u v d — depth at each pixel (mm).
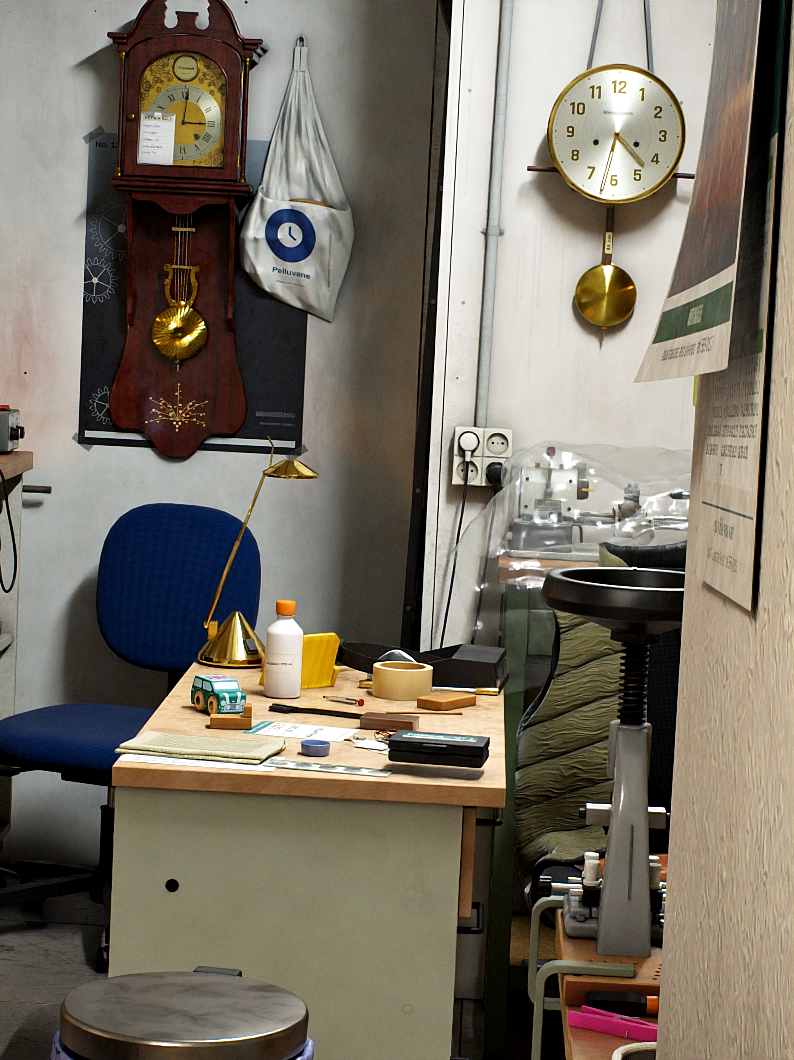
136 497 5838
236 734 3647
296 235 5687
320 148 5734
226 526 5528
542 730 4282
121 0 5730
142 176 5747
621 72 4783
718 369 1212
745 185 1173
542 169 4828
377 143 5741
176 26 5583
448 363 4944
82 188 5774
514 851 4591
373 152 5743
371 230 5760
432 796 3367
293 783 3372
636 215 4904
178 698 3925
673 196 4898
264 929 3405
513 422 4951
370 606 5844
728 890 1229
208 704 3797
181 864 3400
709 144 1419
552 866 4170
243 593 5508
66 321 5805
